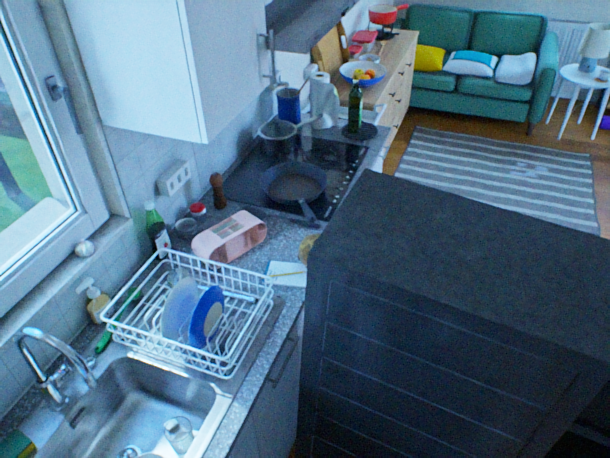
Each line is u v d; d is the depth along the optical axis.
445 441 1.308
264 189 2.017
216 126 1.347
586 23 4.162
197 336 1.343
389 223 1.186
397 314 1.085
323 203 1.989
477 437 1.230
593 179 3.617
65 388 1.376
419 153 3.948
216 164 2.122
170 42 1.169
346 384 1.347
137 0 1.132
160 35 1.168
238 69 1.393
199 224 1.917
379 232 1.161
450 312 1.015
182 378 1.411
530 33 4.110
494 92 3.931
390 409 1.326
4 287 1.278
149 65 1.234
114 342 1.492
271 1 1.540
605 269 1.097
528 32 4.112
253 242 1.824
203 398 1.433
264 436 1.626
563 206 3.382
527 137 4.112
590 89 4.047
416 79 4.104
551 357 0.969
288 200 1.933
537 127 4.235
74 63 1.297
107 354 1.459
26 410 1.330
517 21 4.102
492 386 1.096
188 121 1.300
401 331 1.114
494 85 3.931
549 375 0.996
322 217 1.921
